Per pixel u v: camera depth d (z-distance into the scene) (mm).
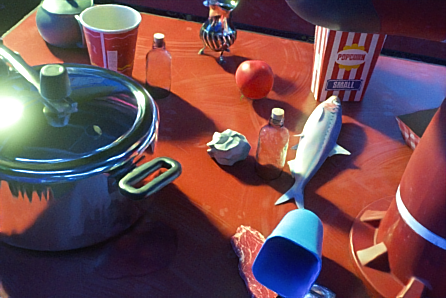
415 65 1090
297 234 603
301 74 1020
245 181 776
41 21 977
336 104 886
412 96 998
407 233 627
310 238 608
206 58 1031
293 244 690
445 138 570
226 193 754
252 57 1051
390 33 575
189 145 827
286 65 1040
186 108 900
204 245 678
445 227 586
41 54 985
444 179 571
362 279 657
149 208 718
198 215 717
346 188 786
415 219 611
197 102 916
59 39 981
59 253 647
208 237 689
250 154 824
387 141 883
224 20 986
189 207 726
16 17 2656
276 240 669
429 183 587
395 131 907
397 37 1458
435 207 585
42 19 975
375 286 642
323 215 739
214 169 790
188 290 625
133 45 893
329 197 768
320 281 653
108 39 857
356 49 898
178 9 1525
